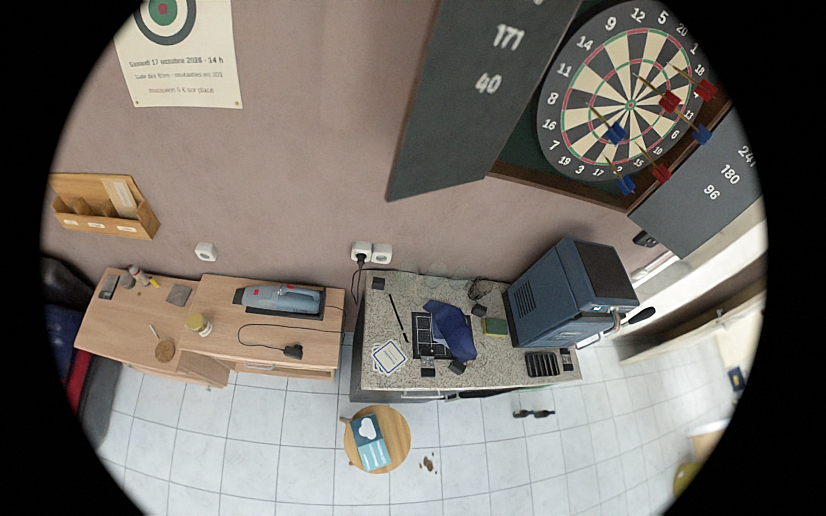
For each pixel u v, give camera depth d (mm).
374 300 985
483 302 1088
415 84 314
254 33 393
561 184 657
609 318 736
